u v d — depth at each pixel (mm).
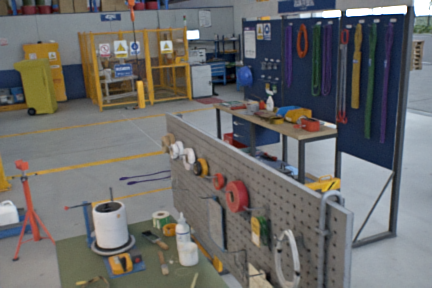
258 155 5506
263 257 1544
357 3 3750
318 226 1155
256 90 5682
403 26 3304
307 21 4413
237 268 1799
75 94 12464
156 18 12834
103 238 2150
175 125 2295
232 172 1679
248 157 1538
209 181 1943
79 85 12444
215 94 11663
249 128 5088
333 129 4220
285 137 5243
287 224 1377
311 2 4341
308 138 4123
